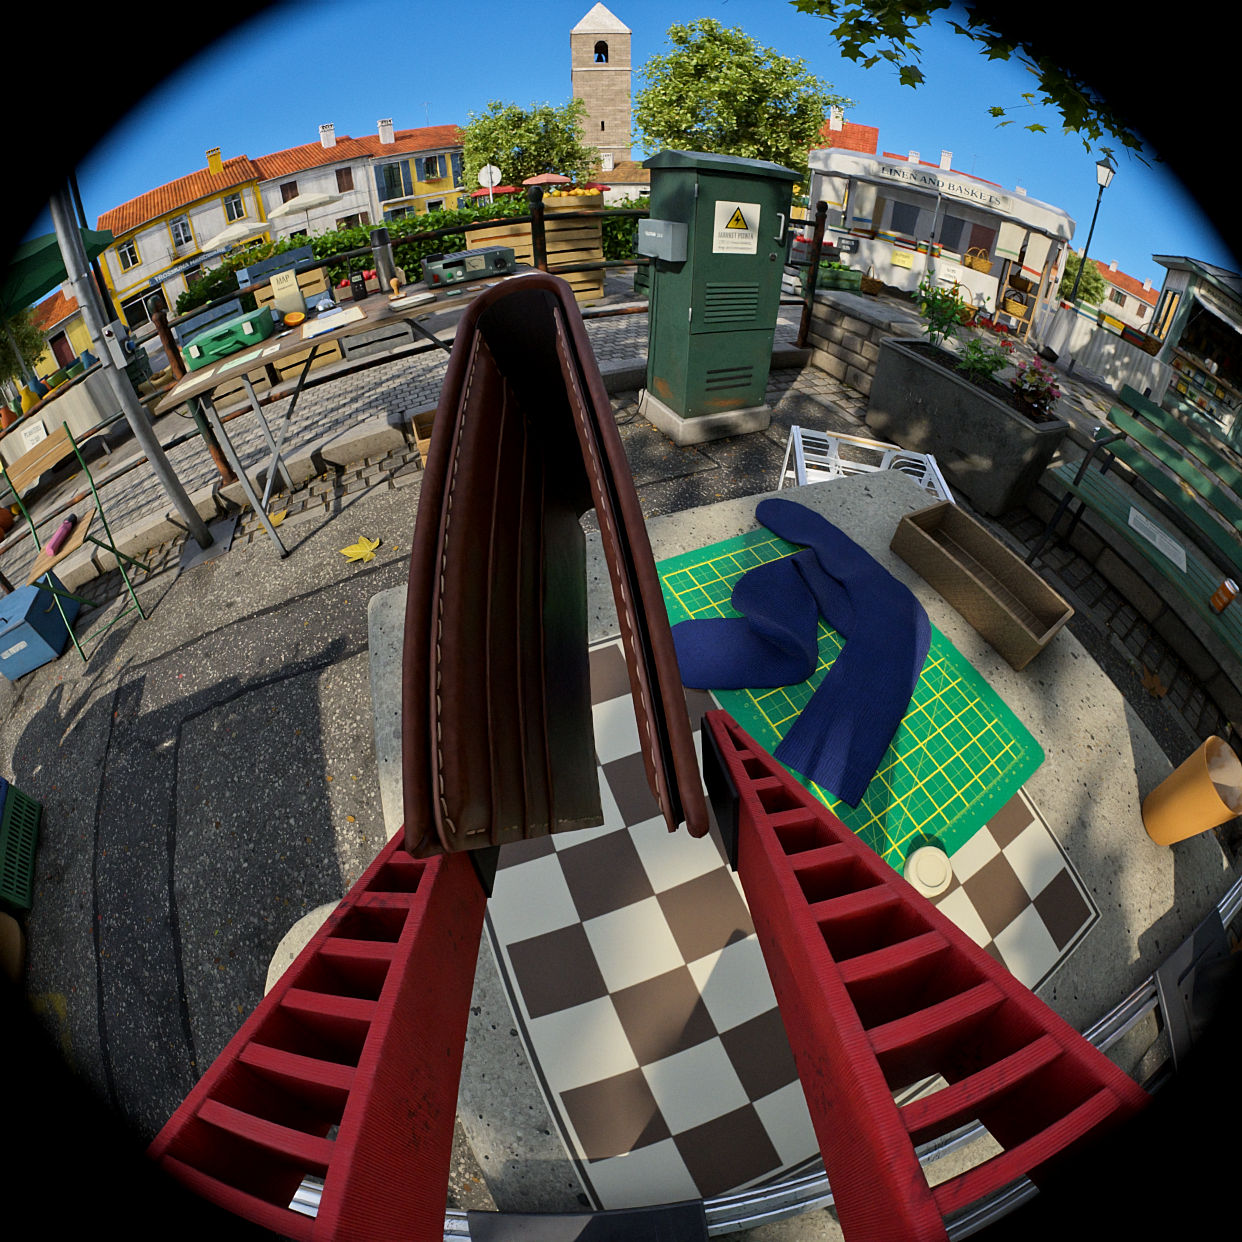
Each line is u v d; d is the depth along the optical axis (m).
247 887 0.871
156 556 1.711
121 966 0.650
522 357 0.104
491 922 0.272
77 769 0.992
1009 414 1.453
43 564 1.038
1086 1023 0.178
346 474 2.024
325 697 1.236
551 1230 0.128
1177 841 0.234
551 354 0.106
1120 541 1.434
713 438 2.087
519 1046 0.221
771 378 2.647
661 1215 0.135
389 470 2.011
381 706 0.377
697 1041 0.223
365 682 1.272
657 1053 0.219
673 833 0.312
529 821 0.078
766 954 0.058
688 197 1.313
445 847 0.055
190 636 1.383
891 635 0.409
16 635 1.090
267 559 1.638
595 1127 0.188
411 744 0.056
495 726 0.074
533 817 0.080
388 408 2.200
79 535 1.129
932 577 0.456
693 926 0.271
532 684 0.093
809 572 0.438
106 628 1.413
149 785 1.005
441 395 0.076
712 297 1.596
